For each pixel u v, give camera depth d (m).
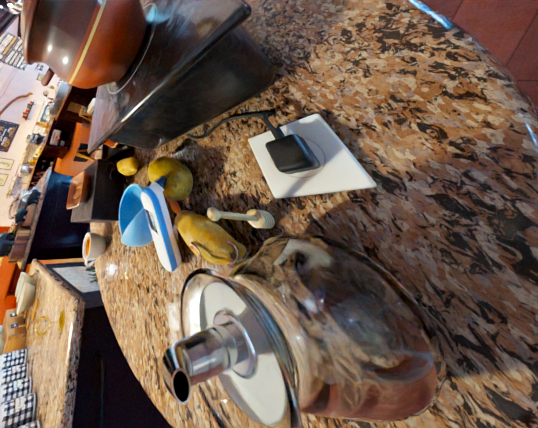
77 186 0.569
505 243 0.111
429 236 0.132
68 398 0.442
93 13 0.215
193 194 0.319
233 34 0.194
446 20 0.157
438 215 0.131
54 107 4.405
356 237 0.159
